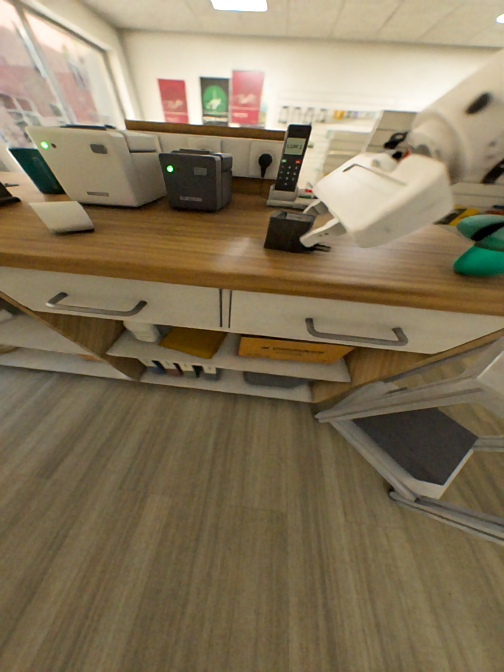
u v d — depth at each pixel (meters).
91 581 0.514
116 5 2.470
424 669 0.449
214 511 0.626
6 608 0.478
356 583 0.535
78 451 0.726
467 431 0.654
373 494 0.679
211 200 0.380
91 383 0.930
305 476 0.707
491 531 0.414
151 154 0.408
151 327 0.592
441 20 2.330
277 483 0.687
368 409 0.555
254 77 3.222
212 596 0.507
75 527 0.584
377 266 0.250
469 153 0.157
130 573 0.527
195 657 0.445
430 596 0.526
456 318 0.255
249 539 0.585
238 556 0.559
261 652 0.454
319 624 0.485
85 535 0.573
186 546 0.568
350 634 0.477
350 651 0.461
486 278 0.241
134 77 3.369
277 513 0.630
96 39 2.699
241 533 0.593
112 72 3.184
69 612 0.479
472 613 0.509
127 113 3.584
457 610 0.511
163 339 0.657
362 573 0.548
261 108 3.514
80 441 0.750
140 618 0.478
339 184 0.236
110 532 0.580
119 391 0.908
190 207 0.398
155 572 0.530
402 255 0.284
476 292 0.213
